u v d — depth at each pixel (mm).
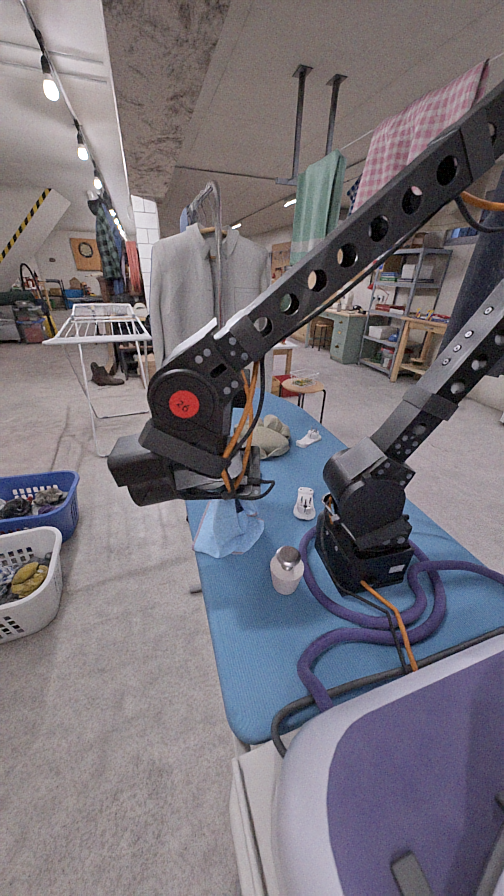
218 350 239
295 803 167
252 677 316
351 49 1570
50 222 5390
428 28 1422
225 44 1564
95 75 1851
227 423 363
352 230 216
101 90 2006
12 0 1344
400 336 4003
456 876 141
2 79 1922
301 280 229
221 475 284
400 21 1388
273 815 203
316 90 1930
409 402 318
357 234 218
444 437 2760
